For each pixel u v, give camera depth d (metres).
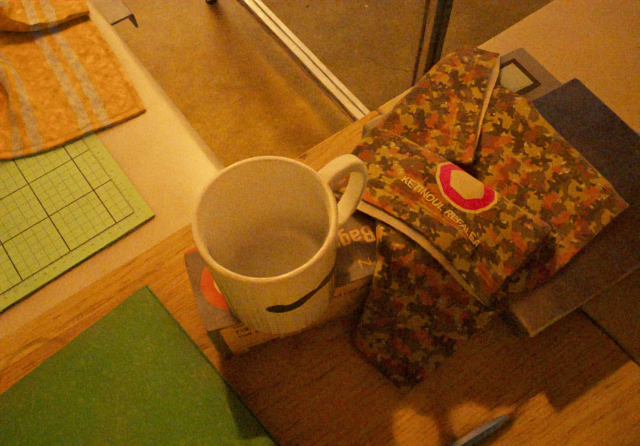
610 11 0.619
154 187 0.580
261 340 0.428
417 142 0.477
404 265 0.390
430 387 0.428
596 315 0.452
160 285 0.473
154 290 0.471
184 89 1.756
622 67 0.579
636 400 0.420
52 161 0.595
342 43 1.837
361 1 1.931
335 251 0.325
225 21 1.899
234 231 0.375
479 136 0.479
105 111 0.625
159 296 0.468
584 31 0.605
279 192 0.357
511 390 0.425
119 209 0.564
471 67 0.525
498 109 0.496
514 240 0.409
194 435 0.400
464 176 0.425
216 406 0.409
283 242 0.398
